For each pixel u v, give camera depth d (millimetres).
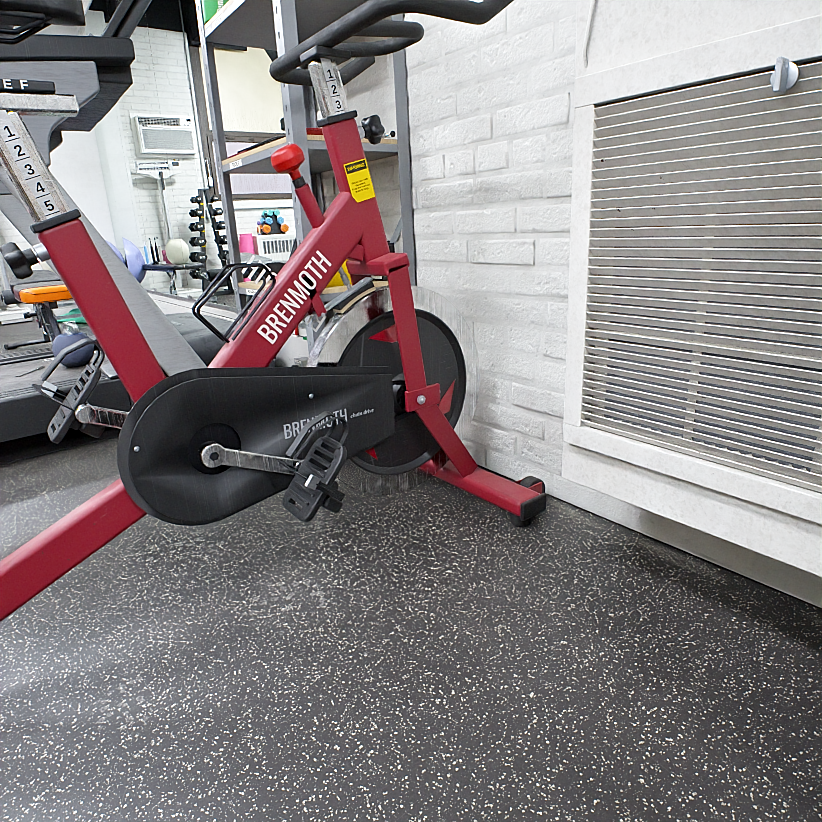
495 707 762
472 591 1012
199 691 815
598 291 831
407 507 1331
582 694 774
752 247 682
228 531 1264
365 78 1534
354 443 1105
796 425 647
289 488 983
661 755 675
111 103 1896
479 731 726
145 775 685
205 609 999
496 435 1448
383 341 1158
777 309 635
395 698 787
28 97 710
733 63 608
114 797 657
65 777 684
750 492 708
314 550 1171
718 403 725
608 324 822
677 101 677
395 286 1069
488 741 711
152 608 1008
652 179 722
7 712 786
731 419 748
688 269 741
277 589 1047
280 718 763
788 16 569
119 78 1661
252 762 698
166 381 874
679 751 678
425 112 1381
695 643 853
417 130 1425
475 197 1321
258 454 958
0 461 1739
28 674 859
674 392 767
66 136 5259
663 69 670
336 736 730
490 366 1412
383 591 1026
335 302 1067
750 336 675
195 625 958
